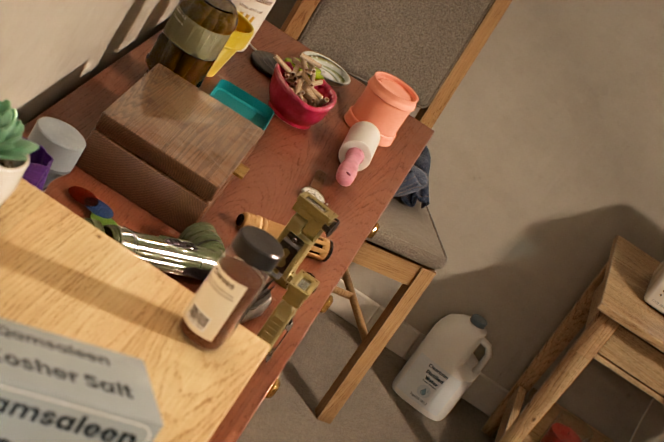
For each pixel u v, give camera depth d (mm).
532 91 3980
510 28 3945
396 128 2899
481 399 4272
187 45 2538
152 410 994
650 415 4164
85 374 989
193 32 2528
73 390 970
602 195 4014
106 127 2257
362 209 2651
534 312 4164
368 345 3755
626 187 3990
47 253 1479
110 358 1016
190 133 2337
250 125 2463
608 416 4198
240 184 2502
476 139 4059
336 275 2419
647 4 3834
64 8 2173
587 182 4014
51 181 2064
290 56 3035
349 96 3022
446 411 4101
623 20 3862
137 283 1515
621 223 4023
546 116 3990
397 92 2898
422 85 3886
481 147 4062
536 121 4001
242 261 1478
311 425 3818
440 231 4165
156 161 2255
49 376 969
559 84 3955
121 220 2231
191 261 2157
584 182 4016
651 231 4008
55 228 1520
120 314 1458
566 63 3934
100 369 1001
